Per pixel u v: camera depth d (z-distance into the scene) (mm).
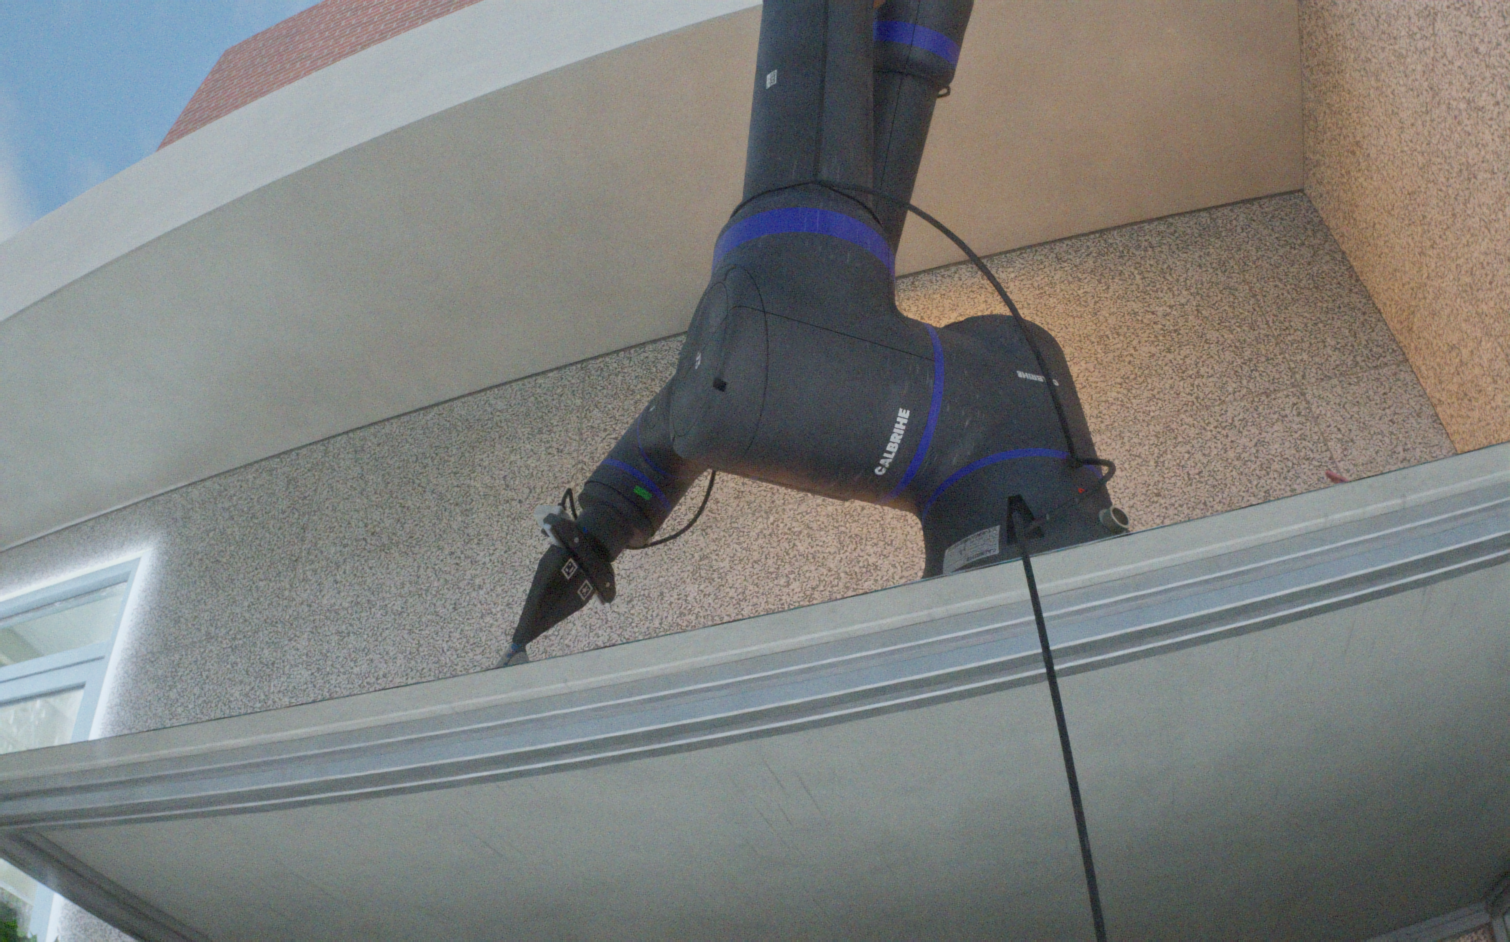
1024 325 810
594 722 800
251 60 6386
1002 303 2908
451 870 1081
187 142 3190
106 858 1090
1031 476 859
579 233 2906
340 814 980
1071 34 2508
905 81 1211
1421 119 1938
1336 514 716
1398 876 1354
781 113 995
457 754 815
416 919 1196
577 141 2689
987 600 762
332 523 3157
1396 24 1893
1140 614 729
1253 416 2455
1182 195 2882
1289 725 946
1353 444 2323
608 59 2519
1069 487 854
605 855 1055
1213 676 864
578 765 823
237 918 1218
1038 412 906
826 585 2520
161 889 1155
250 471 3456
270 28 6730
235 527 3300
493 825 998
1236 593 716
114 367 3101
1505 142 1607
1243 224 2844
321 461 3358
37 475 3434
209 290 2924
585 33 2619
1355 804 1117
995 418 901
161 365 3117
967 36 2514
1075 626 739
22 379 3089
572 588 1270
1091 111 2680
